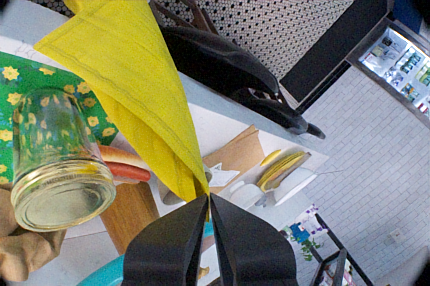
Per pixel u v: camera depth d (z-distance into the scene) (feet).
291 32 5.759
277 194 3.867
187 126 0.529
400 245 7.168
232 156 1.777
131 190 1.218
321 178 9.214
